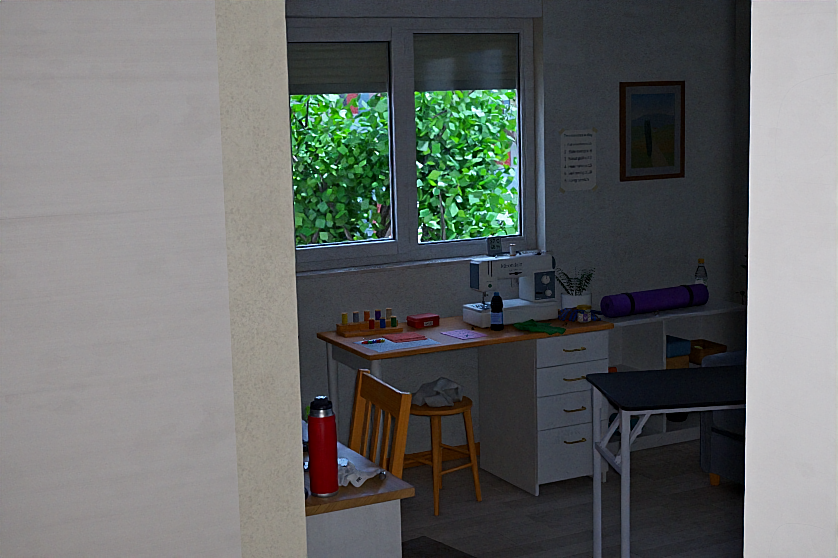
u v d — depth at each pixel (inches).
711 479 222.40
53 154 76.24
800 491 36.36
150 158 78.98
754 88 36.56
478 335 212.32
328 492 130.74
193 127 79.99
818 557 35.93
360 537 131.67
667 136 255.34
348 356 211.20
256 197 82.48
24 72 74.89
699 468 232.30
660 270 259.41
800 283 35.61
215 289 81.98
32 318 76.87
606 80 247.61
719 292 267.29
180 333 81.27
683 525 202.86
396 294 232.33
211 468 83.37
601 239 251.72
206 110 80.24
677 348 247.33
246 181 82.03
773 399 37.03
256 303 83.39
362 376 160.32
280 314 84.26
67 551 79.63
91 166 77.37
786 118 35.51
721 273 266.90
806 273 35.36
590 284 251.85
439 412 209.11
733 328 255.38
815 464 35.71
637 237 255.71
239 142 81.49
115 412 79.95
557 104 243.14
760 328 37.26
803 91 34.82
